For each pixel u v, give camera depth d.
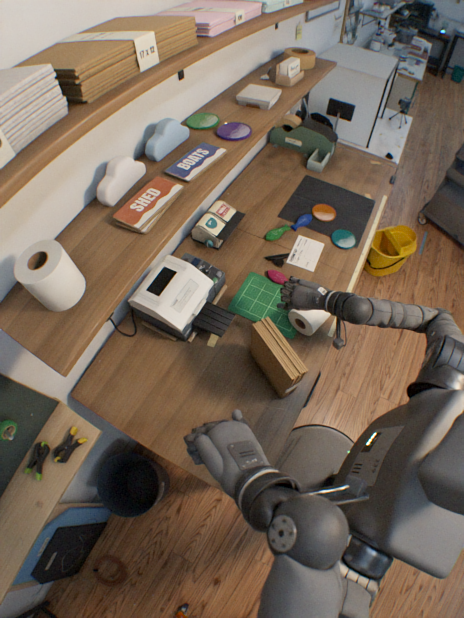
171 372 0.978
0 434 0.651
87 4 0.401
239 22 0.511
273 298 1.084
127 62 0.363
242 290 1.099
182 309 0.944
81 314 0.573
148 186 0.699
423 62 2.238
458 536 0.353
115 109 0.365
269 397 0.939
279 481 0.297
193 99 0.856
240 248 1.184
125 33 0.364
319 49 1.514
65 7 0.371
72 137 0.331
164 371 0.980
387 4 1.936
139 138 0.754
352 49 1.514
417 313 0.780
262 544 1.477
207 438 0.368
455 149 3.006
